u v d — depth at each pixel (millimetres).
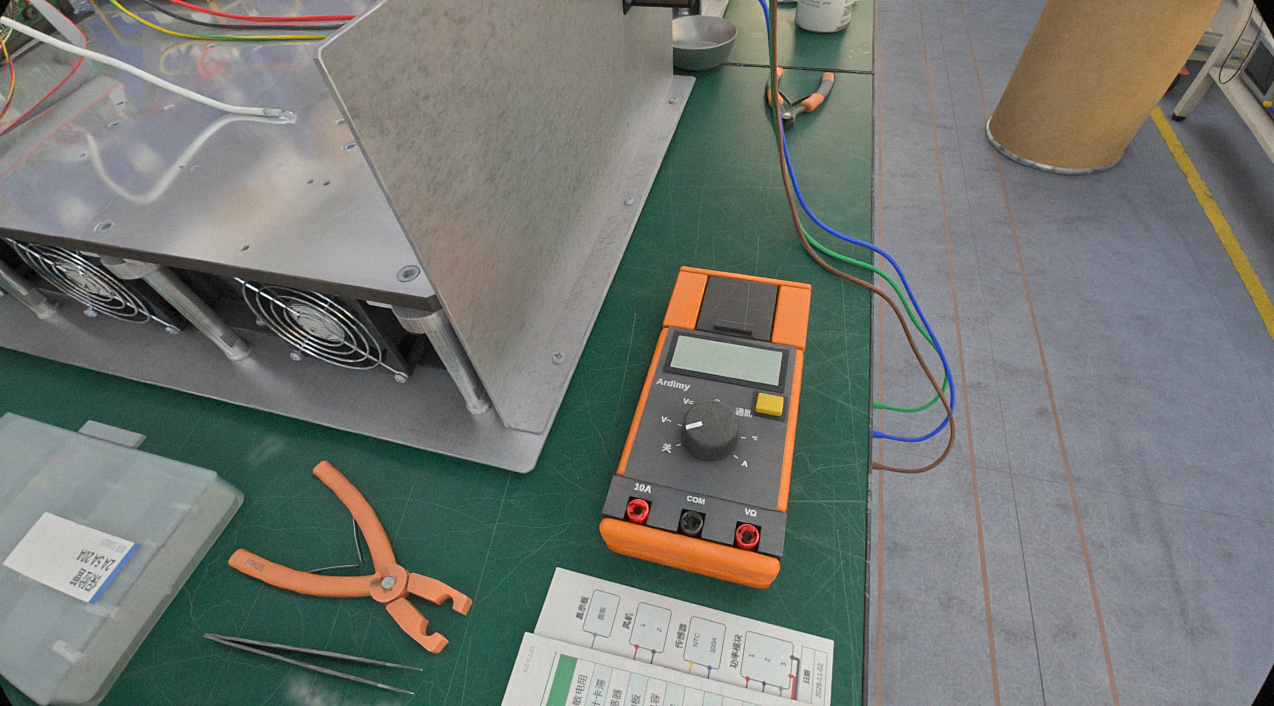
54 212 303
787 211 452
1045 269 1462
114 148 343
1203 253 1461
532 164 297
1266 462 1090
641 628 263
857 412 331
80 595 257
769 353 316
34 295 407
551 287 355
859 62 604
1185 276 1414
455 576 286
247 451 342
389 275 250
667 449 283
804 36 653
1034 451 1143
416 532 302
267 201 294
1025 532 1042
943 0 2580
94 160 336
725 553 250
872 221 438
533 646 259
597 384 357
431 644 258
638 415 299
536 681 250
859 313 379
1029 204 1630
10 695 259
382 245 264
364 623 274
